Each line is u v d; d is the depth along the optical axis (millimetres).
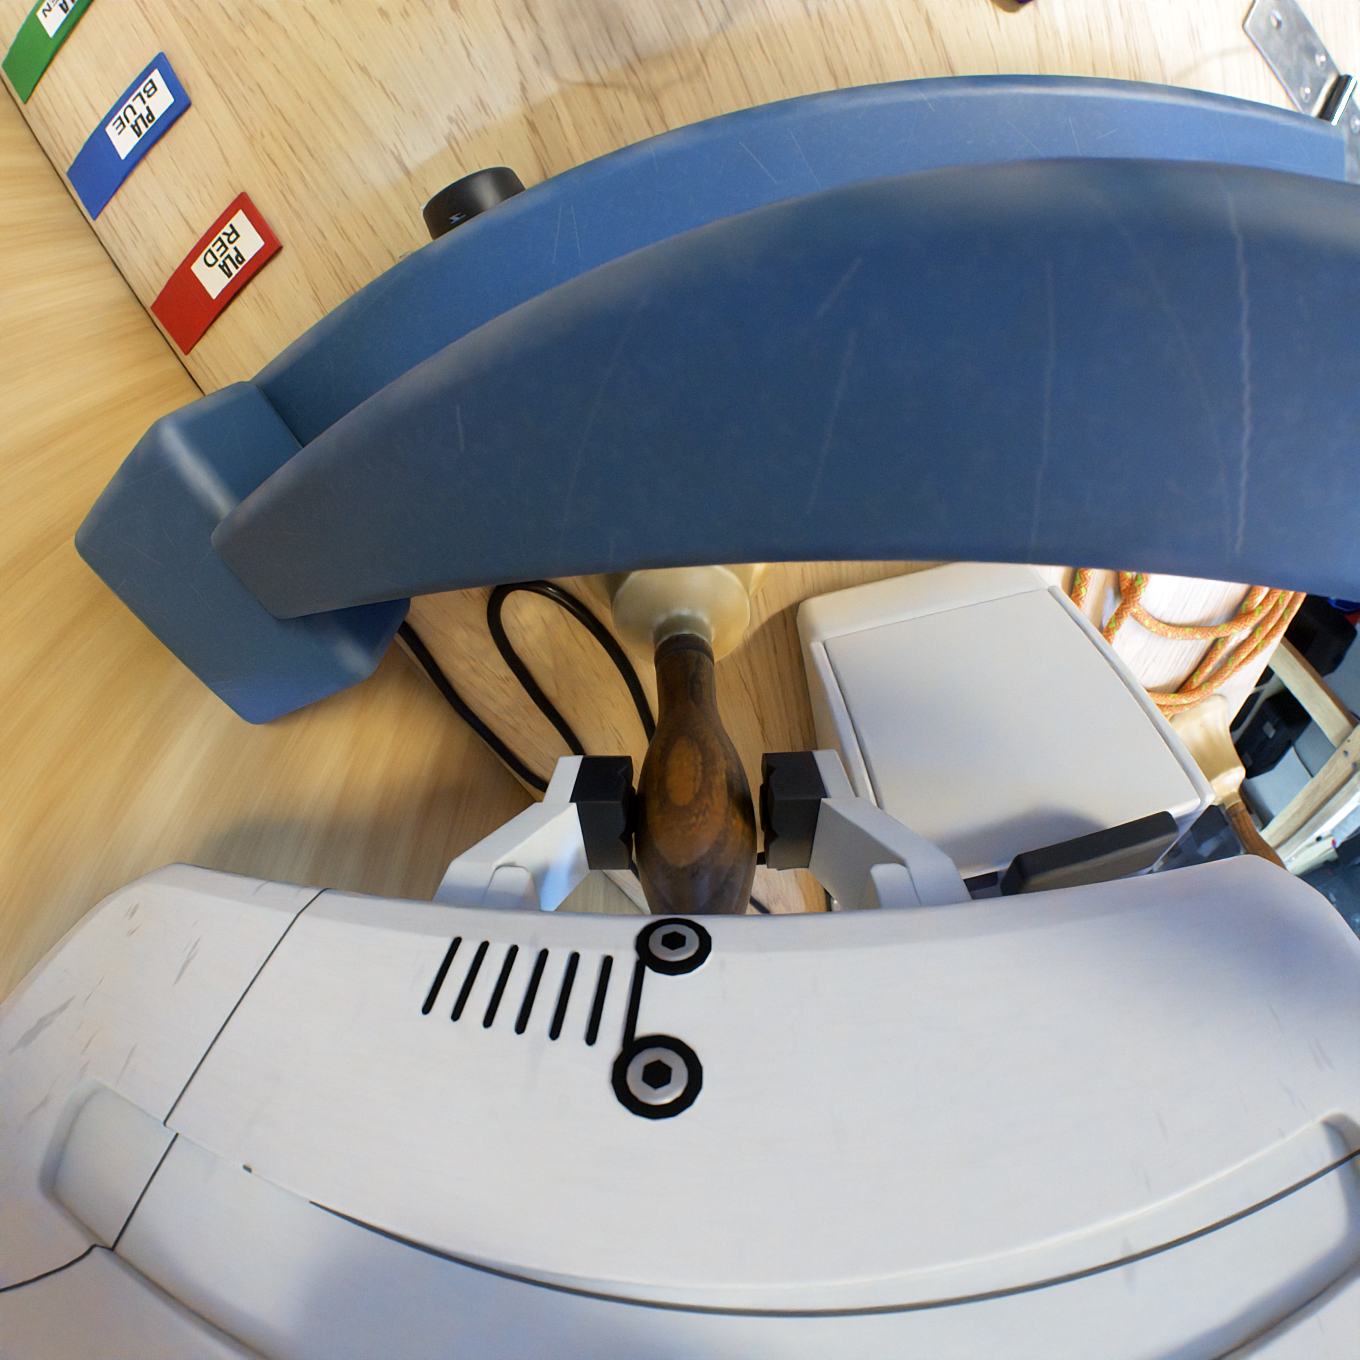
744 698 254
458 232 73
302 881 161
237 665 114
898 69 61
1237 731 1133
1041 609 144
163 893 62
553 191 67
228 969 50
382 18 54
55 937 78
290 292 117
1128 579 165
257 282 112
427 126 83
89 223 79
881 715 147
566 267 78
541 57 69
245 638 107
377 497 50
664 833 93
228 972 50
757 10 55
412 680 247
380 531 55
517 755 298
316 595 77
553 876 88
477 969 51
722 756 104
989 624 150
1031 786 111
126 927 55
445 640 234
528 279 80
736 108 79
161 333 120
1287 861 719
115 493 75
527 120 84
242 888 64
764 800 99
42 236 65
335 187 93
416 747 240
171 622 103
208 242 96
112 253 89
